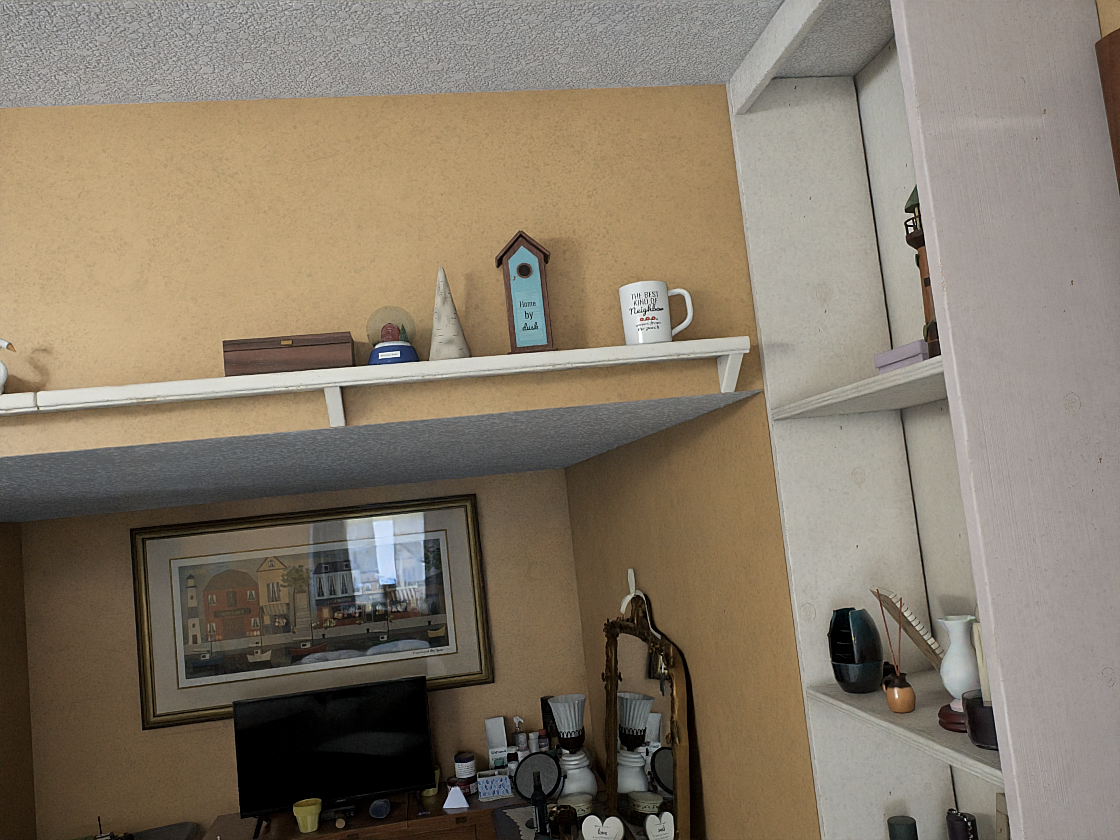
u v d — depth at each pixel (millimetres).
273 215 1573
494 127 1649
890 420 1678
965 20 1121
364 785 3515
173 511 3799
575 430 2114
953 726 1237
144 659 3692
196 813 3690
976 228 1093
